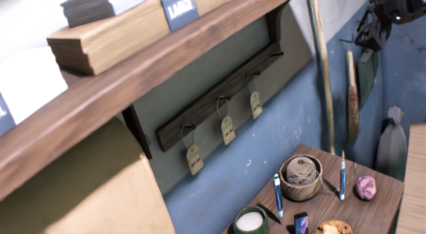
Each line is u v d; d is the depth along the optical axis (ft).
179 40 0.964
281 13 2.235
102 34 0.974
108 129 1.266
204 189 2.365
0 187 0.762
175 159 2.151
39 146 0.796
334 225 2.036
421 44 3.543
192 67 2.059
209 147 2.297
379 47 1.633
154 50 0.975
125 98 0.897
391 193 1.991
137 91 0.912
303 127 2.976
